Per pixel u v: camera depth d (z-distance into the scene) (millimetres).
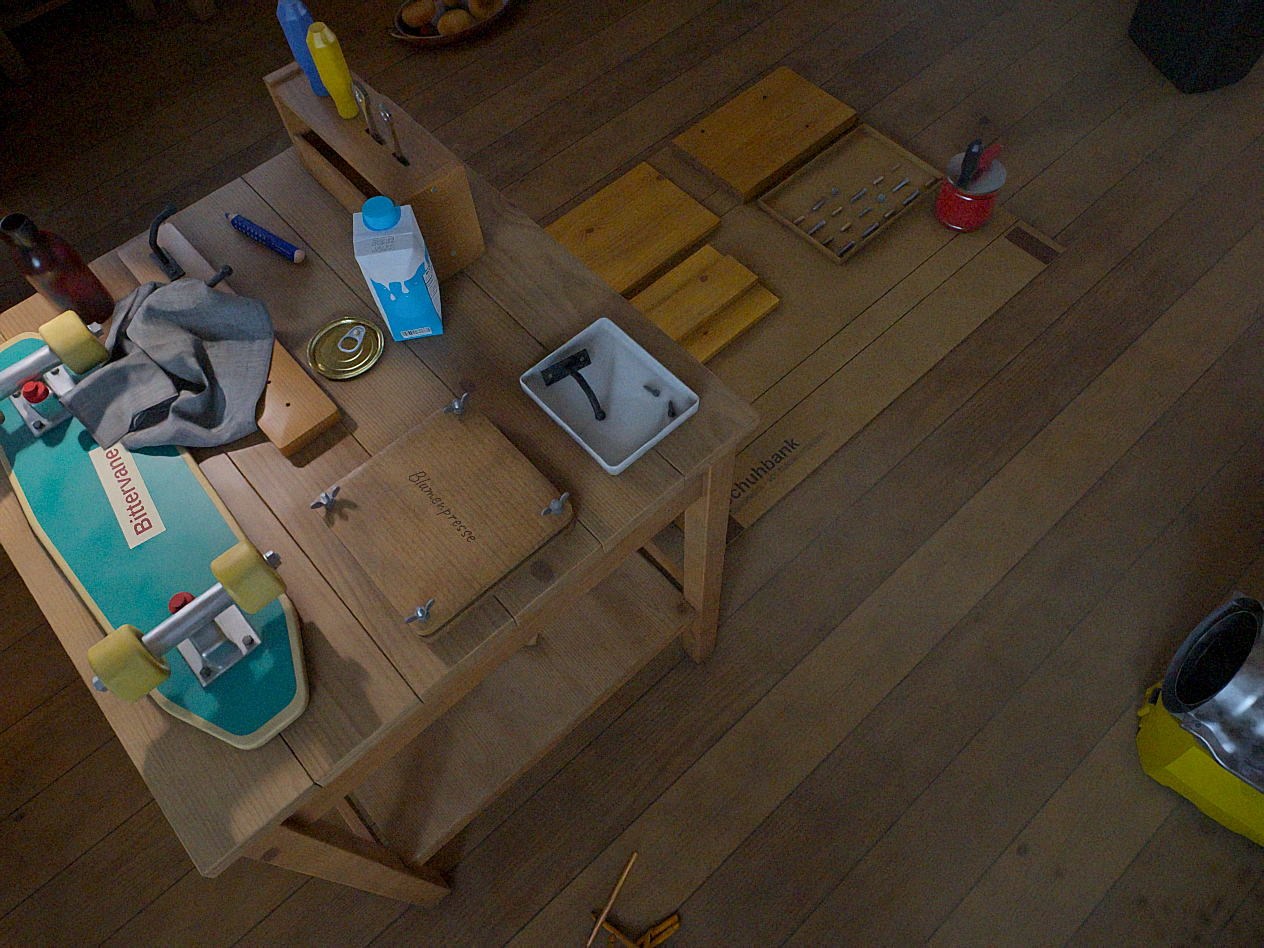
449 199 944
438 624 795
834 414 1802
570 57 2372
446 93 2323
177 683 795
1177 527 1663
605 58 2365
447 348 975
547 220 2095
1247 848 1400
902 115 2217
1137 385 1814
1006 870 1398
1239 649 1340
